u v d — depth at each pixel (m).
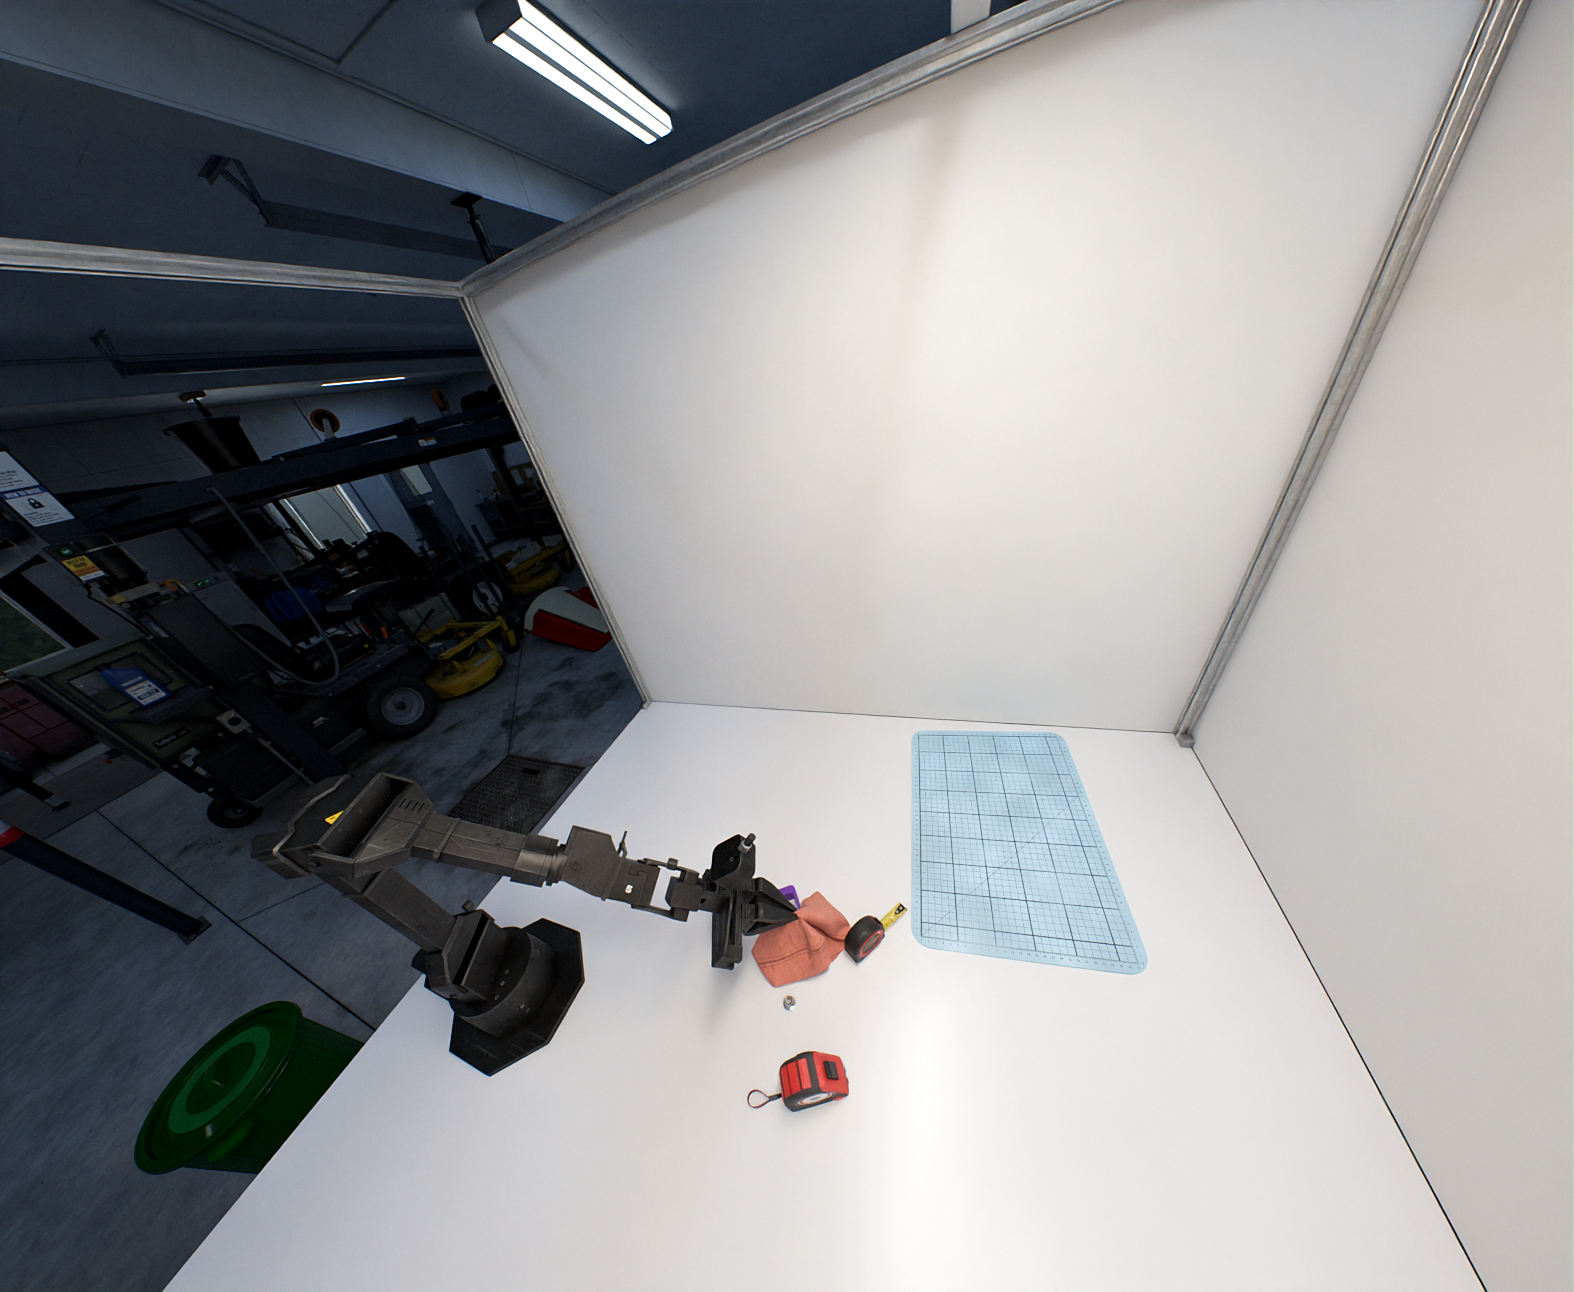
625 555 0.940
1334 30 0.321
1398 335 0.387
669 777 0.960
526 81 1.875
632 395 0.720
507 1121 0.502
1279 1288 0.307
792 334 0.596
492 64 1.741
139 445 4.616
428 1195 0.455
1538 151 0.279
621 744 1.092
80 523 1.550
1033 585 0.703
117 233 2.021
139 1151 0.822
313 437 6.085
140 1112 1.238
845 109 0.433
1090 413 0.542
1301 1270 0.311
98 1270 0.948
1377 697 0.409
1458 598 0.339
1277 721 0.544
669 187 0.519
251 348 3.867
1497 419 0.311
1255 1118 0.383
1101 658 0.739
